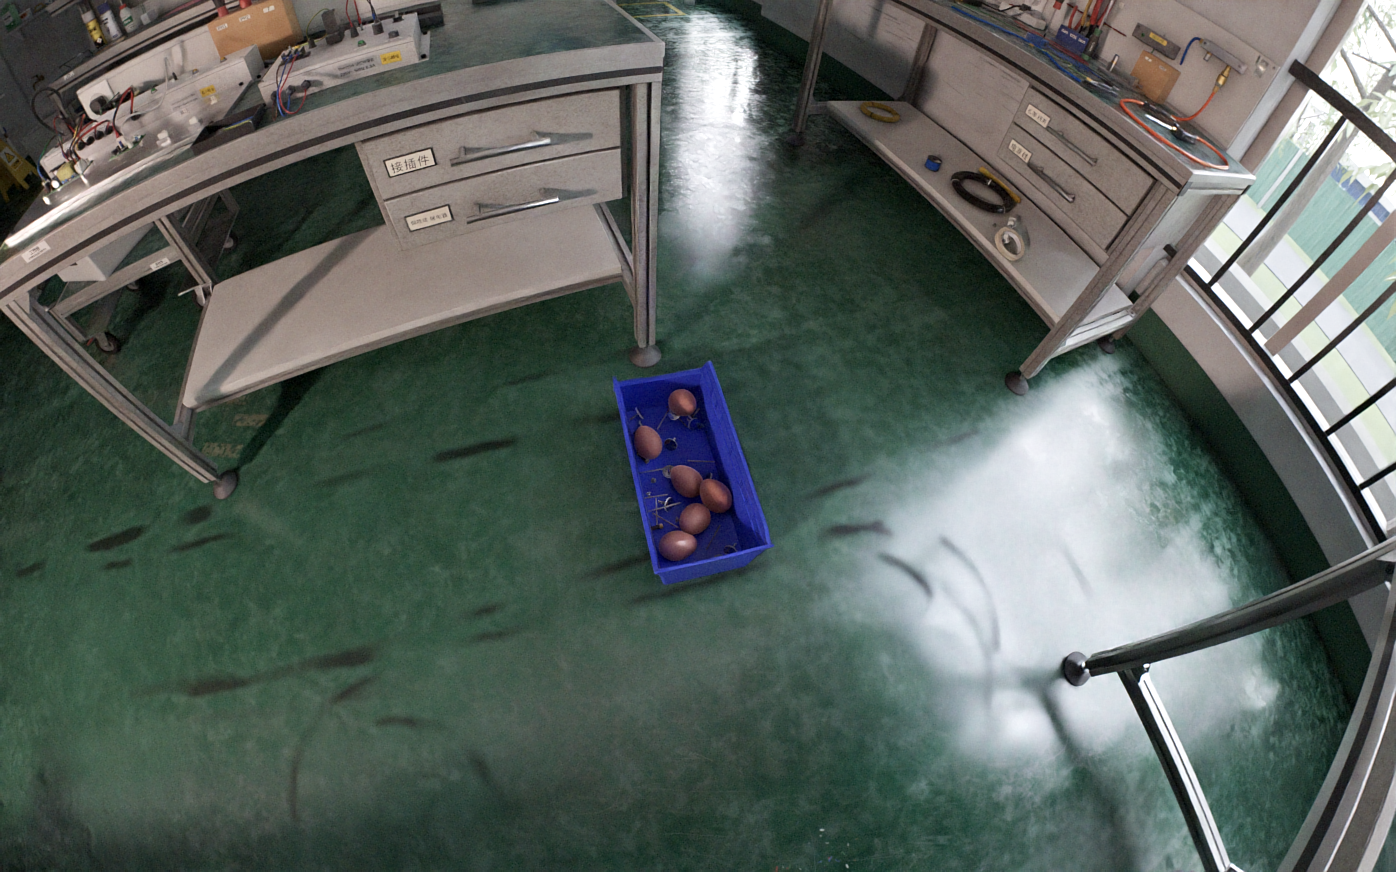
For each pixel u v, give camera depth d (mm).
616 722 816
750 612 944
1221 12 713
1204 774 721
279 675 769
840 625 938
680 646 900
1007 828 712
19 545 748
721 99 2155
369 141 584
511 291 1059
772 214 1641
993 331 1429
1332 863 103
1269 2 579
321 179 1683
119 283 984
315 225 1512
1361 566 324
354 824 648
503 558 963
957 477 1138
